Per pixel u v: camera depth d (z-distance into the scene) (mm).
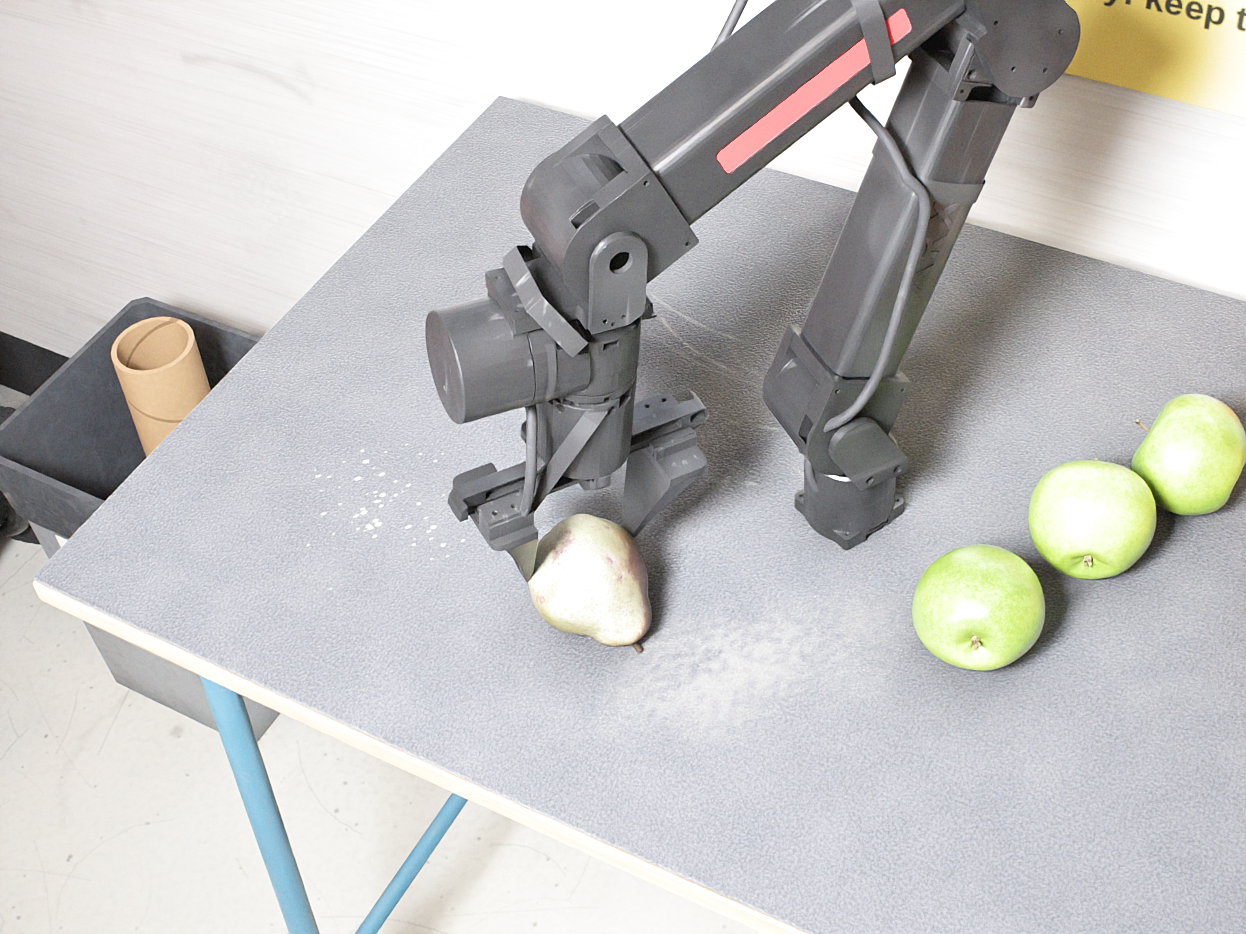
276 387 1294
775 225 1391
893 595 1119
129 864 1907
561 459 991
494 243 1397
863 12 874
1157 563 1124
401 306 1349
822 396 1046
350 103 1731
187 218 1999
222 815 1945
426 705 1081
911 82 972
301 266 1949
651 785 1030
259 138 1838
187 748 2013
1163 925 945
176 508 1213
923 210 969
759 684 1077
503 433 1245
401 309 1347
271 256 1965
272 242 1947
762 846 997
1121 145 1324
